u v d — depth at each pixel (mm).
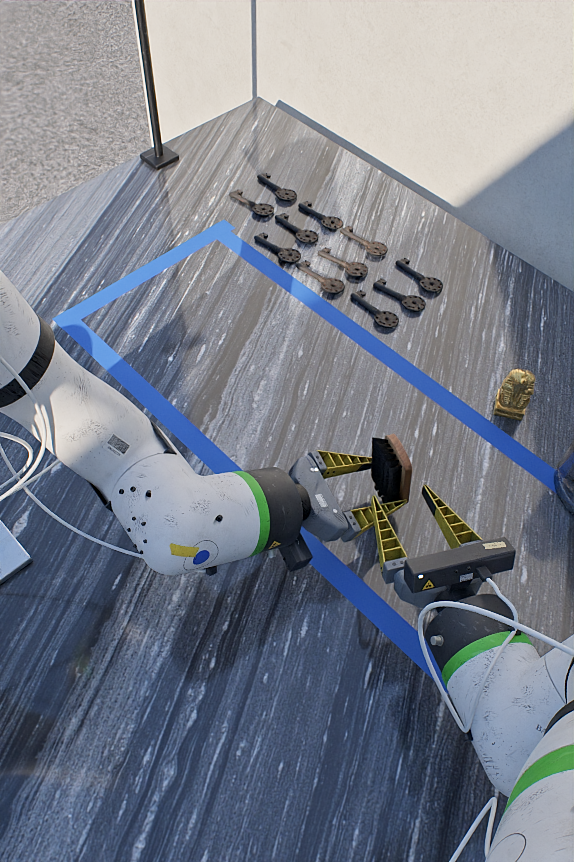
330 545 1047
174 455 858
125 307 1302
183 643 961
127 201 1470
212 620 979
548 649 966
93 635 964
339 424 1168
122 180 1508
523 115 1342
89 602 989
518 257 1402
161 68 2114
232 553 829
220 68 1916
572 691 581
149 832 833
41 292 1319
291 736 897
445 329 1290
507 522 1074
